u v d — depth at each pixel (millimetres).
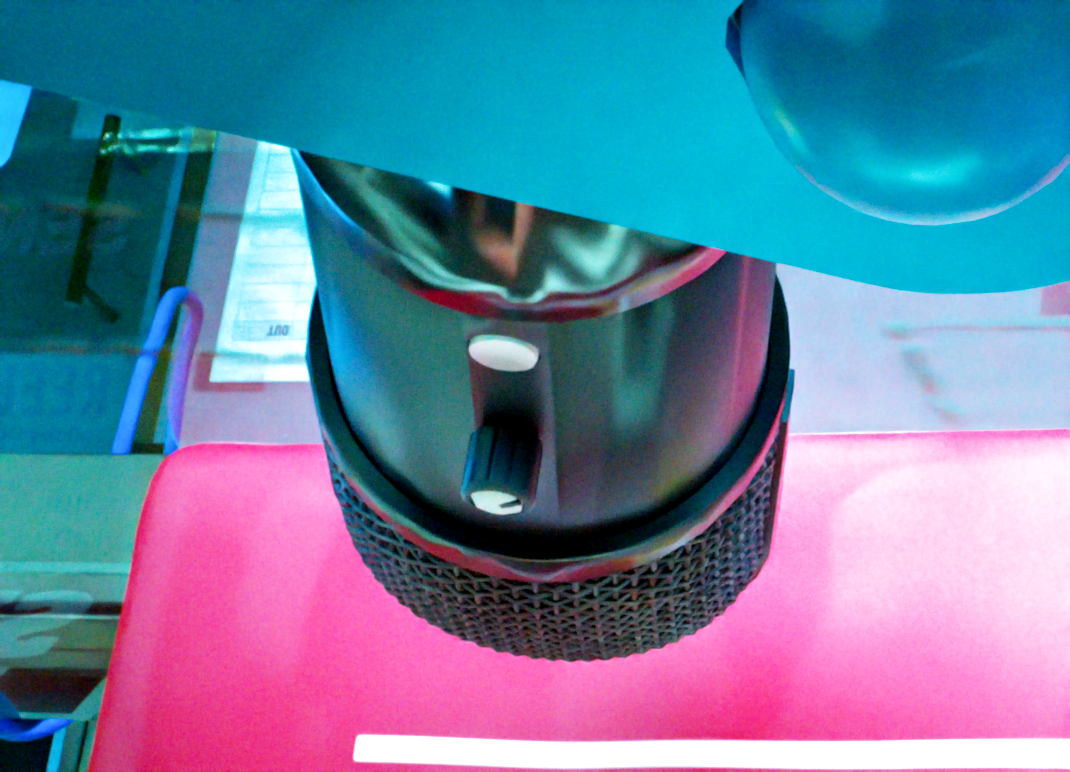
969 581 382
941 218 106
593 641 342
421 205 260
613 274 263
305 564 412
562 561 312
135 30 111
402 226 261
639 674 393
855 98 102
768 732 383
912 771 375
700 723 387
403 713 400
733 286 281
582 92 111
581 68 110
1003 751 371
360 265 271
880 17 101
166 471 425
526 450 286
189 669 411
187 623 414
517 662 399
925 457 391
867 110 102
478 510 288
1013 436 389
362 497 317
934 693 378
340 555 411
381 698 402
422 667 402
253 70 113
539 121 114
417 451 301
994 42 101
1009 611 378
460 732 397
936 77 101
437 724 398
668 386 288
